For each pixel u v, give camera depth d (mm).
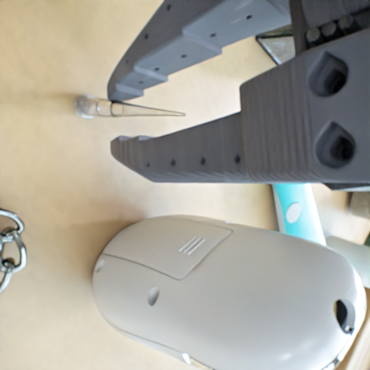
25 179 120
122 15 133
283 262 99
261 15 84
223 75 182
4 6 105
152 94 151
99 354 160
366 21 54
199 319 94
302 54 51
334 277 91
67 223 135
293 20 60
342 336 83
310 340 80
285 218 236
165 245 123
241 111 62
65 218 134
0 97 109
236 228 122
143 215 162
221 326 89
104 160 141
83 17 123
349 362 369
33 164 121
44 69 117
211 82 177
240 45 187
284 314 84
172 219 143
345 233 377
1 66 108
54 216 130
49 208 128
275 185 228
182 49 93
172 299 102
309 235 236
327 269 93
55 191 129
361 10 54
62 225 133
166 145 91
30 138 118
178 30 87
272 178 57
